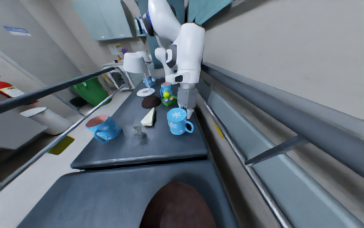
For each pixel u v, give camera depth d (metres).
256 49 0.253
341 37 0.127
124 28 1.866
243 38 0.292
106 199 0.246
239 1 0.291
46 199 0.257
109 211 0.227
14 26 1.292
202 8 0.498
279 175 0.209
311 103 0.159
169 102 0.598
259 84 0.251
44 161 1.057
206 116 0.741
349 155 0.080
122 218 0.215
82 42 2.215
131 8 1.872
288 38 0.183
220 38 0.420
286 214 0.204
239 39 0.309
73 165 0.336
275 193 0.224
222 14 0.385
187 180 0.266
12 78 1.232
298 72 0.174
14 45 1.273
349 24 0.120
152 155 0.339
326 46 0.140
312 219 0.162
